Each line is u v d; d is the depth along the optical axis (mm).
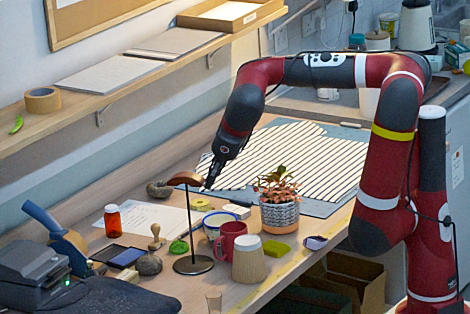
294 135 4489
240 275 3493
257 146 4414
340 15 5212
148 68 3824
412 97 3059
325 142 4407
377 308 4623
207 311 3364
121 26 4018
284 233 3760
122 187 4115
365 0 5378
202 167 4274
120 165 4125
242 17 4169
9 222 3716
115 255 3682
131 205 4043
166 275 3574
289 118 4665
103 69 3846
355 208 3232
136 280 3535
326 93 4782
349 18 5282
